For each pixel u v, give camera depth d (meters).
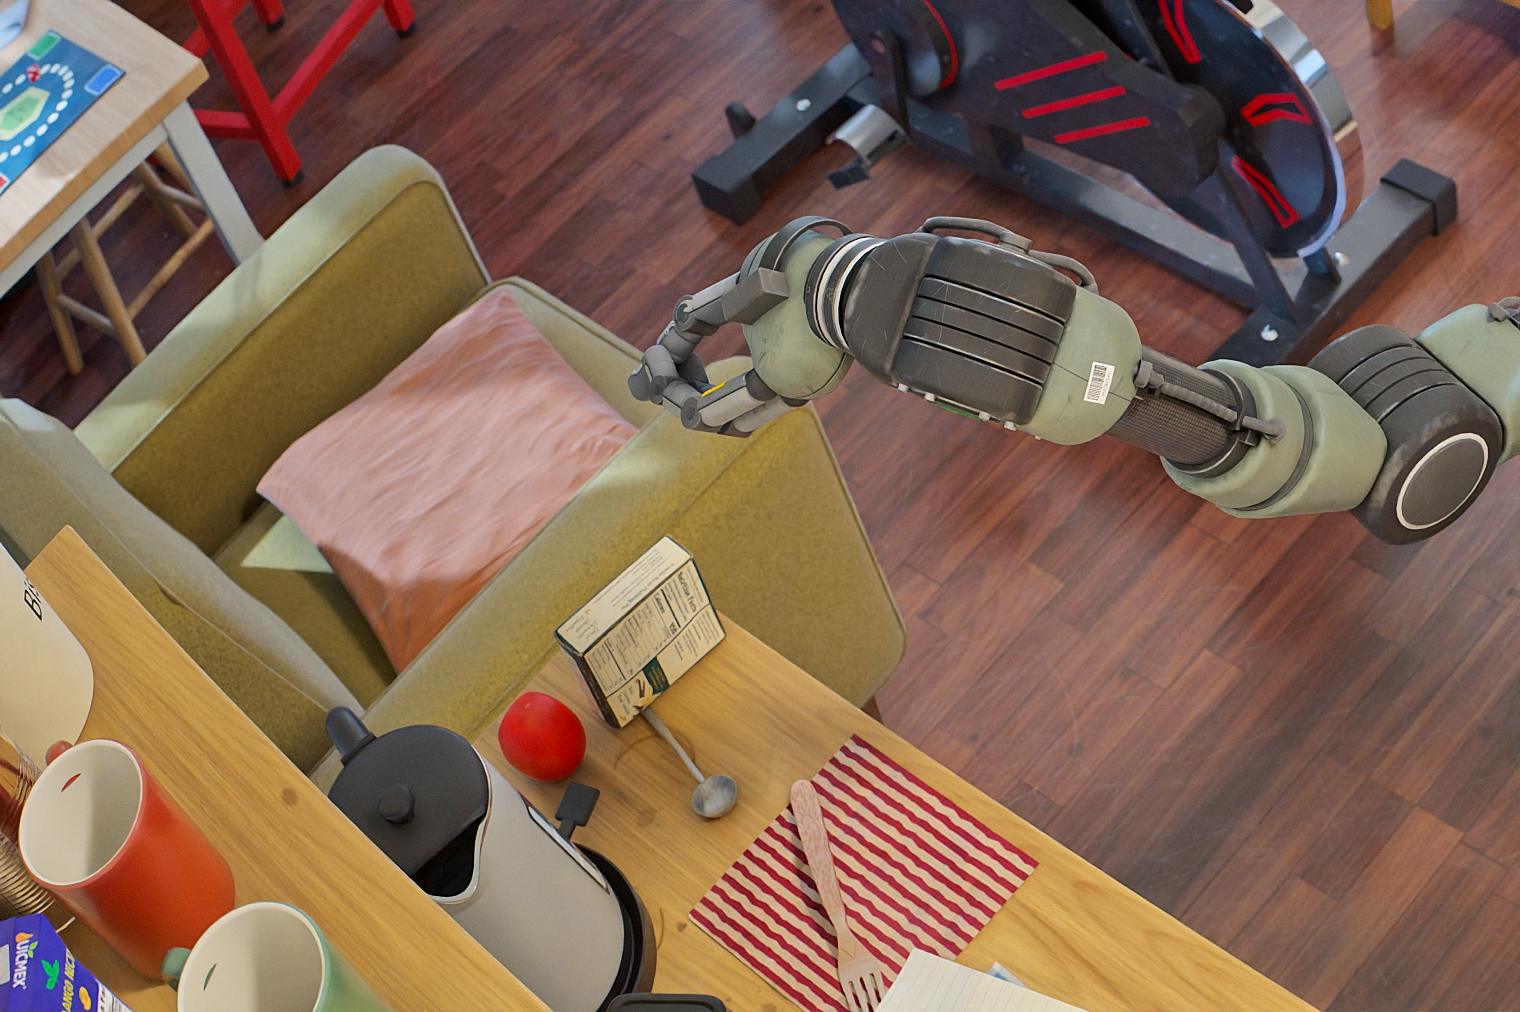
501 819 1.208
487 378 2.174
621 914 1.353
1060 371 1.048
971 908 1.374
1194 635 2.541
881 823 1.417
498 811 1.207
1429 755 2.423
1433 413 1.254
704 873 1.405
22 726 0.931
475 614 1.882
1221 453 1.172
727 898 1.391
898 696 2.523
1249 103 2.505
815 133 3.060
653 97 3.214
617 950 1.329
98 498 1.713
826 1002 1.342
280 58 3.428
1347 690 2.481
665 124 3.172
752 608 2.072
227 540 2.241
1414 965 2.275
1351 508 1.276
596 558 1.909
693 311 1.131
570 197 3.097
